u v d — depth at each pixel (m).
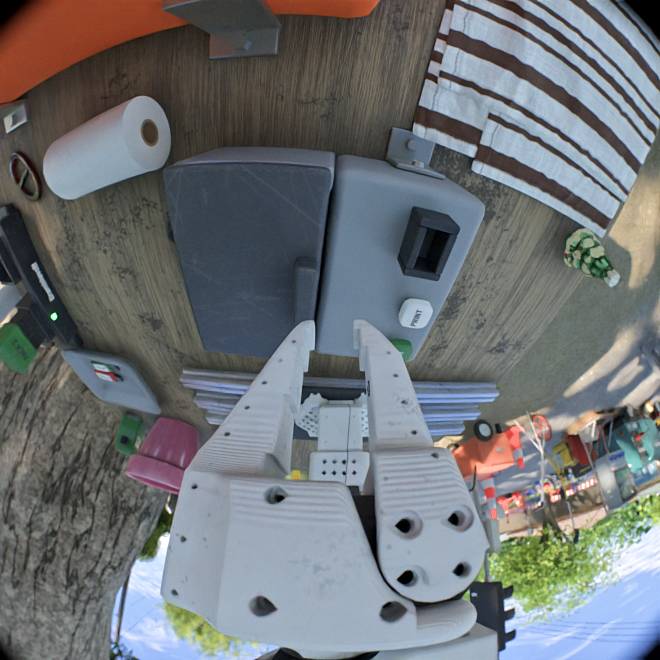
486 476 2.151
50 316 0.206
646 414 2.178
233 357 0.283
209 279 0.125
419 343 0.166
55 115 0.084
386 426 0.065
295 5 0.056
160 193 0.150
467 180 0.139
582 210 0.131
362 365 0.096
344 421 0.230
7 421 0.814
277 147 0.129
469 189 0.143
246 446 0.061
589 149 0.095
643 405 2.288
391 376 0.078
